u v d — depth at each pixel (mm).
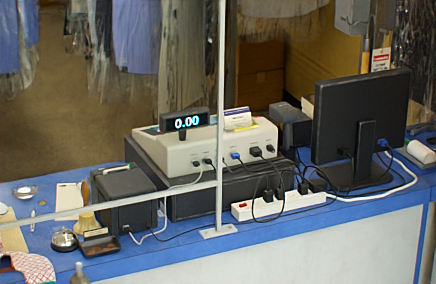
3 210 2949
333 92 3007
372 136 3116
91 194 2978
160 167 3005
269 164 3049
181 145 2942
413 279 3360
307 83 5707
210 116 3284
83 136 5598
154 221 2895
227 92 4804
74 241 2790
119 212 2831
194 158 2974
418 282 3380
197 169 2995
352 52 5190
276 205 2985
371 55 3432
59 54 6765
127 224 2860
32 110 5915
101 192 2874
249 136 3026
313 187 3030
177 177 2969
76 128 5693
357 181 3163
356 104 3064
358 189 3137
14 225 2597
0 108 5937
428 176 3229
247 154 3051
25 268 2692
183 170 2975
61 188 3122
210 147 2982
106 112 5899
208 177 2971
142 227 2886
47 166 5260
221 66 2667
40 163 5291
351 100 3049
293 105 5908
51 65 6579
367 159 3147
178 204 2919
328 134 3066
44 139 5557
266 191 2979
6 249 2788
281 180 2947
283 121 3217
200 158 2983
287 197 3019
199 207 2956
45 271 2681
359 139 3099
